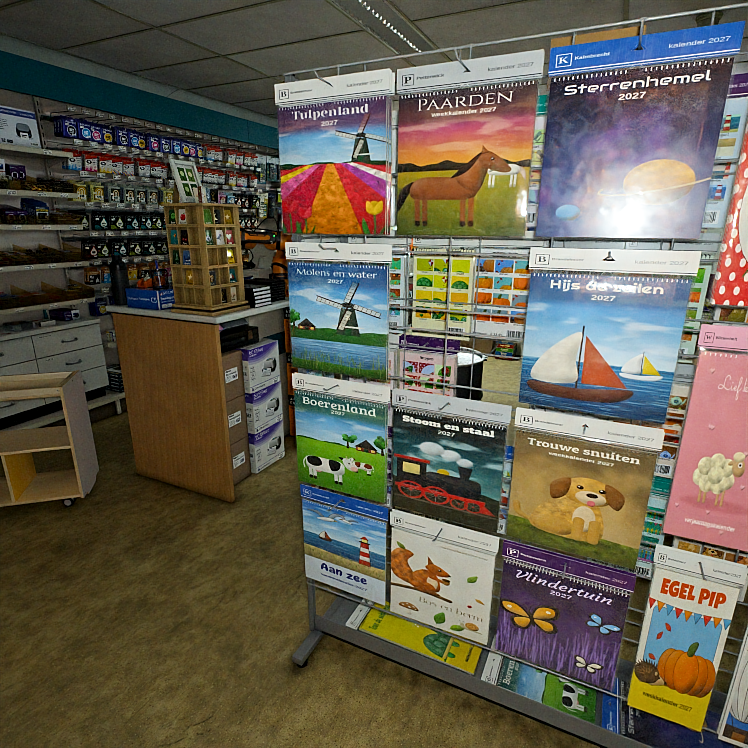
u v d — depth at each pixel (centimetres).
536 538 123.7
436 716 151.3
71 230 371.5
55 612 191.2
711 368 97.2
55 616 189.3
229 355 265.6
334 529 154.9
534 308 107.7
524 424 117.3
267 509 260.8
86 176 376.3
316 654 173.0
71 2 275.8
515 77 98.9
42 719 150.0
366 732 146.5
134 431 287.4
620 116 92.7
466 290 150.9
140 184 419.0
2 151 310.8
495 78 100.5
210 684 161.6
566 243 135.7
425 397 127.0
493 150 104.0
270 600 197.7
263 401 293.3
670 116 89.5
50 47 346.2
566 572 122.8
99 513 256.6
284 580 208.9
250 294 258.7
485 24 304.0
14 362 316.8
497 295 150.5
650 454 106.4
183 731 146.6
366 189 117.3
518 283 146.7
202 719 150.2
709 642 111.7
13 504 253.2
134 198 393.8
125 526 245.7
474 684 151.5
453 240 149.0
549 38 326.4
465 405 122.7
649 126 91.2
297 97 118.9
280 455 316.5
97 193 363.0
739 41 82.9
